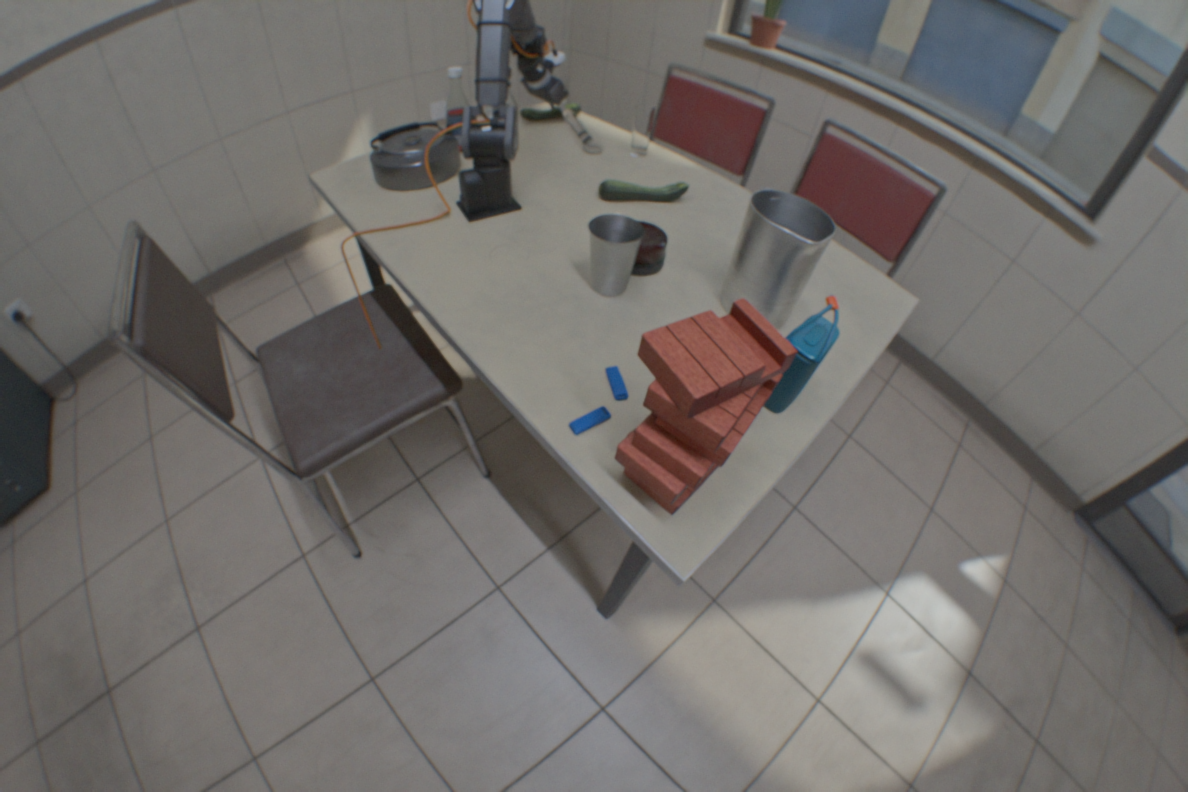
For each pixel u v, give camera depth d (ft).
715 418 1.042
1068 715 2.688
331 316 3.124
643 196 2.538
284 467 2.326
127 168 3.456
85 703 2.214
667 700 3.073
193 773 2.196
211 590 3.144
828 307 1.393
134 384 4.356
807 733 2.901
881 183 3.041
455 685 3.028
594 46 6.355
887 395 5.124
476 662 3.153
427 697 2.946
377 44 4.729
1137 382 2.928
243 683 2.745
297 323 5.129
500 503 3.977
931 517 4.124
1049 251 3.275
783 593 3.626
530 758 2.753
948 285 4.470
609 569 3.694
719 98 3.574
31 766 1.640
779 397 1.621
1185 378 2.418
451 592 3.465
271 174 5.003
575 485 4.140
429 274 2.046
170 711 2.441
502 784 2.617
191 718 2.461
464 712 2.913
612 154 3.002
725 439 1.109
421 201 2.462
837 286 2.263
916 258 4.641
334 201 2.463
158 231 4.247
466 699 2.974
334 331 3.033
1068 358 3.567
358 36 4.474
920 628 3.408
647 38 5.589
